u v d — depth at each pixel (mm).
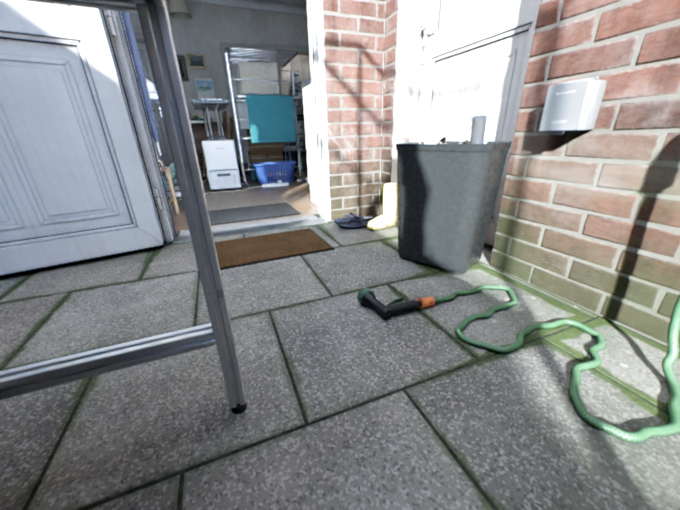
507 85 1225
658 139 731
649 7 708
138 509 468
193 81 5306
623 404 623
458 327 849
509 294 1025
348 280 1174
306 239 1620
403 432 575
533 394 651
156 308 1017
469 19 1323
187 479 506
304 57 7671
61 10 1111
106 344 845
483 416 603
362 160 1910
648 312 805
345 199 1959
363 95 1768
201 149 4903
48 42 1127
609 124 814
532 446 545
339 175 1885
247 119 3426
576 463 516
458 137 1511
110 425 605
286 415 616
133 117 1406
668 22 686
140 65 1448
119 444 567
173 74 386
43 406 654
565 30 872
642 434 544
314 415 615
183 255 1467
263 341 838
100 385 704
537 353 769
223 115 4660
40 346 845
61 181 1264
